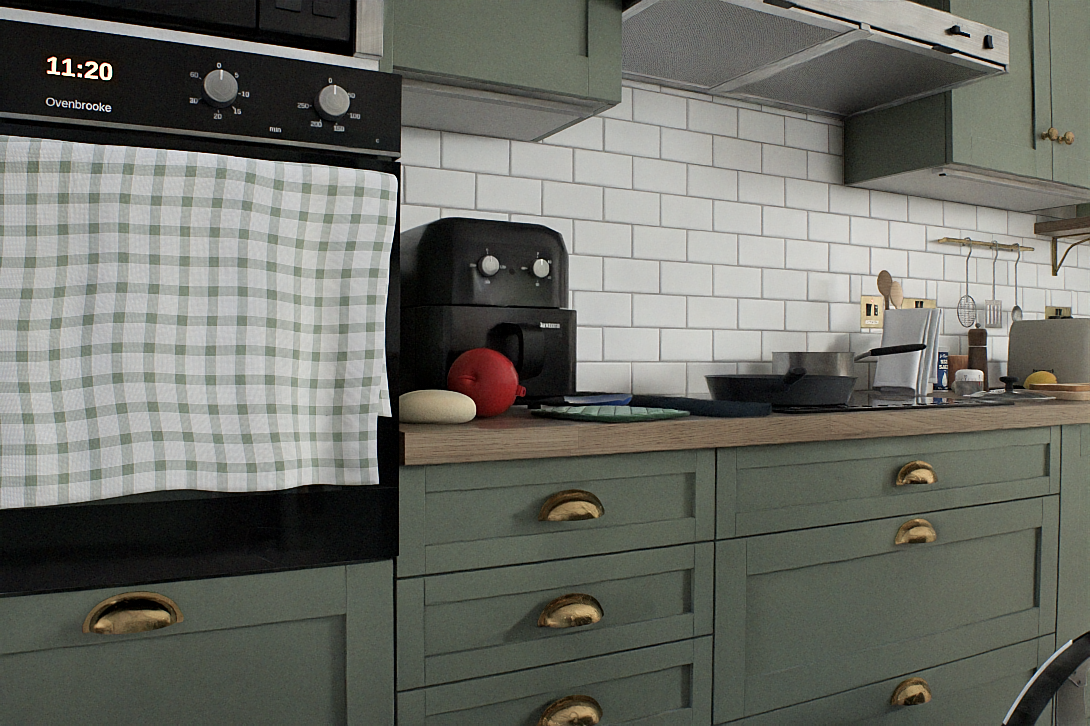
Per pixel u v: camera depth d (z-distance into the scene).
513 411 1.416
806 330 2.185
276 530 0.977
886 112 2.117
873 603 1.476
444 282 1.333
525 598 1.161
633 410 1.280
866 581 1.467
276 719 1.008
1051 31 2.139
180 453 0.866
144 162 0.851
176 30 0.995
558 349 1.416
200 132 0.934
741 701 1.329
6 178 0.792
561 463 1.177
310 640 1.027
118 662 0.928
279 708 1.010
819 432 1.350
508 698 1.142
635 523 1.239
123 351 0.840
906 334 2.070
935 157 1.991
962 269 2.472
